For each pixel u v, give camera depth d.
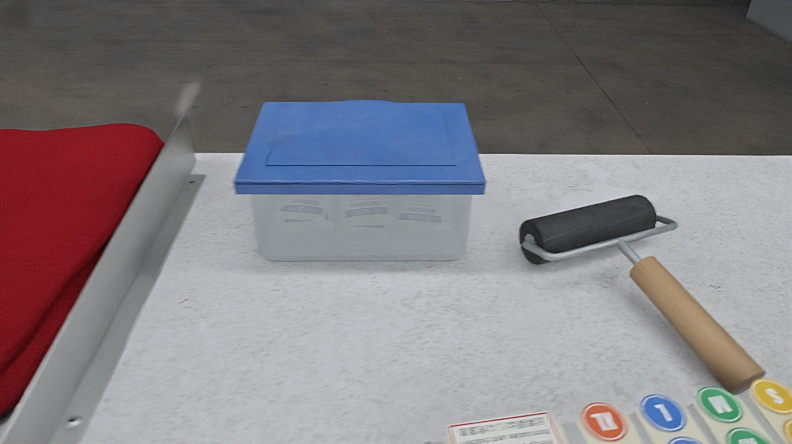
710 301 0.450
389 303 0.442
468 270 0.476
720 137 2.646
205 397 0.368
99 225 0.443
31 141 0.539
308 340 0.410
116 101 2.850
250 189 0.424
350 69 3.256
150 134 0.563
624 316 0.435
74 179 0.486
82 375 0.377
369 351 0.403
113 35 3.681
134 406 0.362
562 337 0.417
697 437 0.303
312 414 0.359
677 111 2.873
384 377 0.384
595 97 2.996
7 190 0.469
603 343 0.412
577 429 0.307
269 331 0.416
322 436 0.347
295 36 3.718
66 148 0.529
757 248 0.507
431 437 0.348
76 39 3.608
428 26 3.943
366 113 0.514
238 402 0.366
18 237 0.418
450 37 3.757
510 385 0.381
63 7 4.187
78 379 0.371
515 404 0.368
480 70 3.280
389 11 4.225
